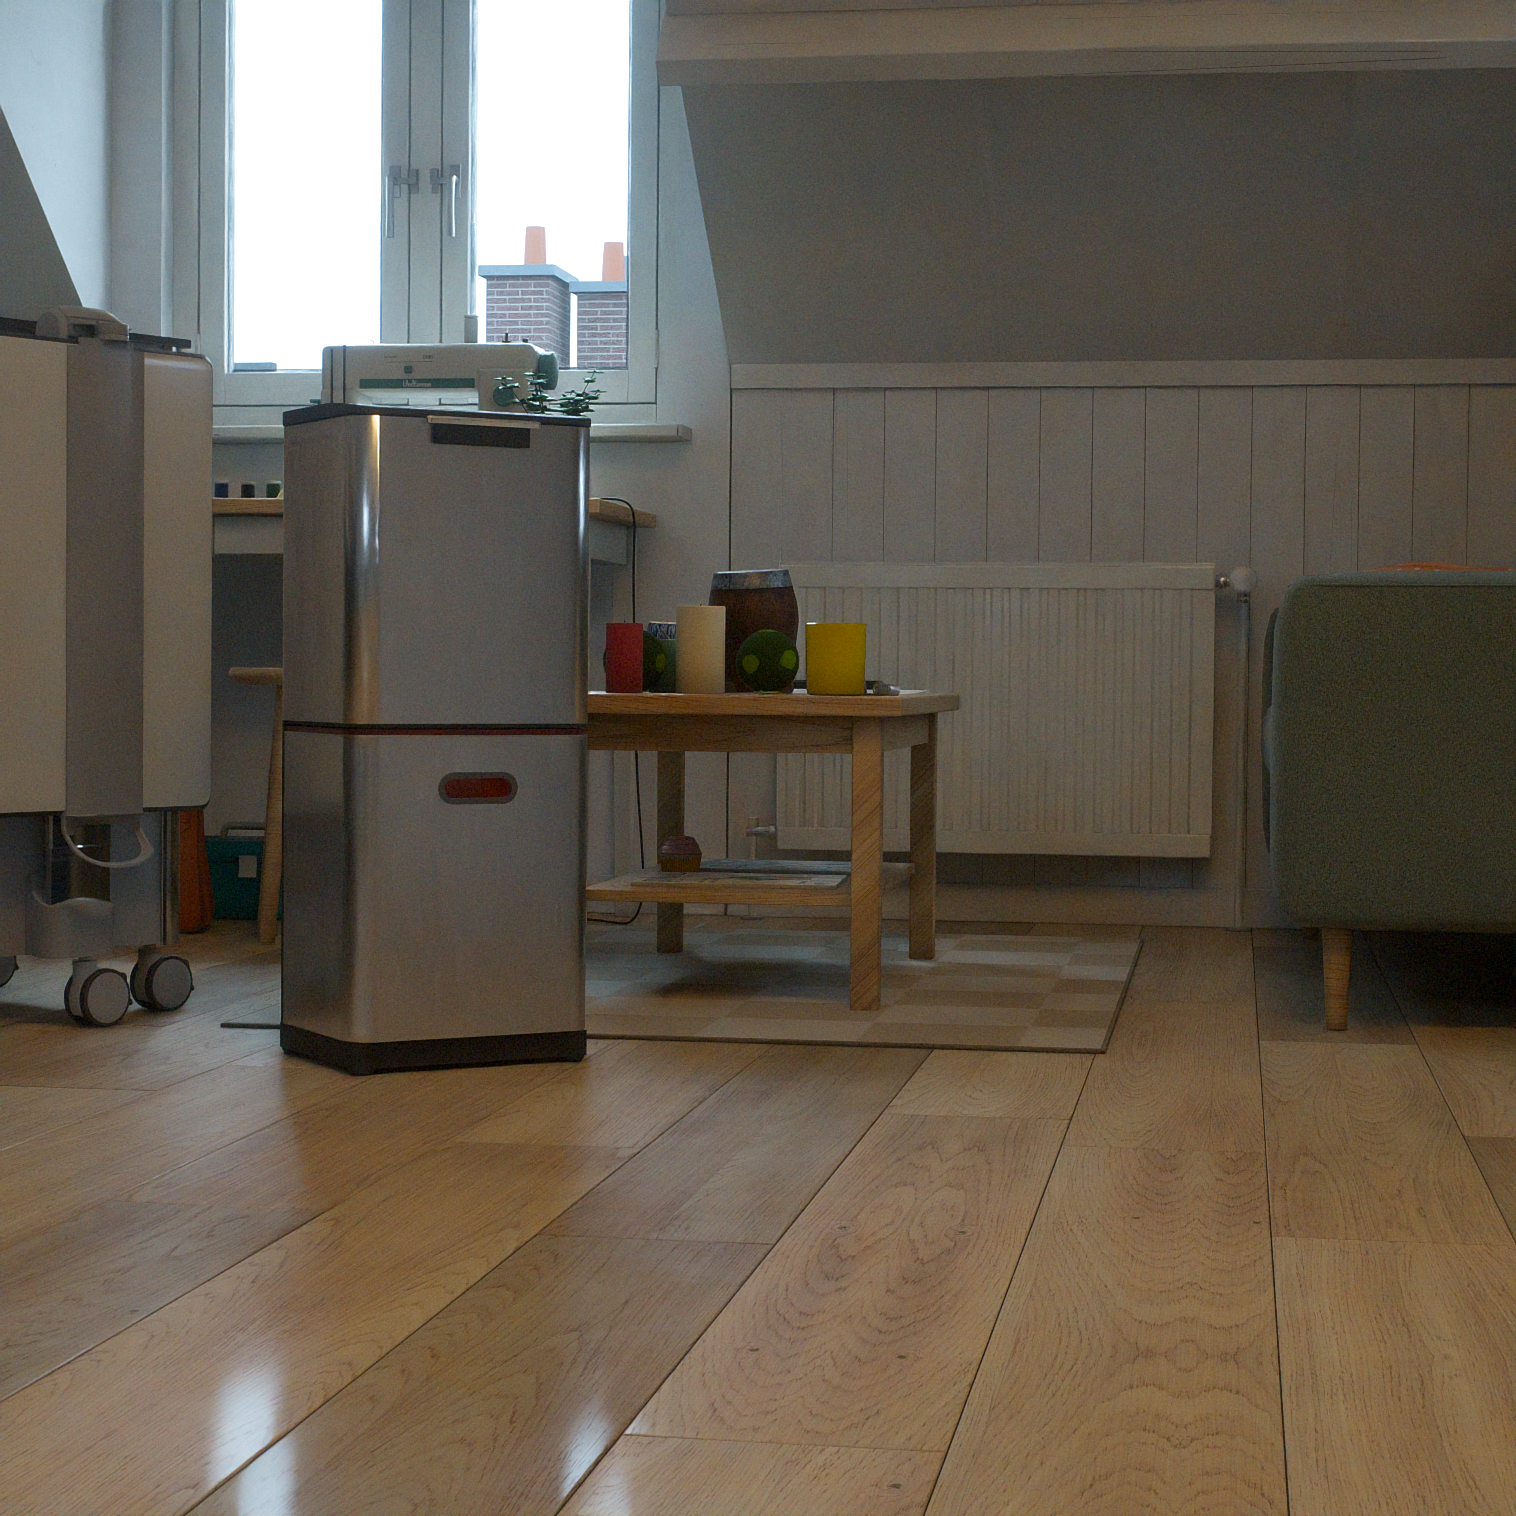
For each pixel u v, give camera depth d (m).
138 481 3.617
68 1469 1.638
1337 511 5.219
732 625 4.151
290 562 3.367
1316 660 3.686
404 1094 3.095
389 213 5.507
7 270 5.393
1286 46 4.538
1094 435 5.285
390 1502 1.580
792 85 4.844
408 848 3.242
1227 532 5.251
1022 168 4.932
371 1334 1.977
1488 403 5.171
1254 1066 3.383
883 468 5.350
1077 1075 3.293
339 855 3.243
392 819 3.232
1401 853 3.673
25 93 5.175
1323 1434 1.740
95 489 3.563
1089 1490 1.615
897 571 5.234
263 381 5.600
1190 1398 1.824
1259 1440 1.725
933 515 5.337
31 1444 1.689
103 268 5.541
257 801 5.561
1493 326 5.098
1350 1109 3.053
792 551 5.381
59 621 3.547
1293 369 5.211
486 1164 2.662
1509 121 4.740
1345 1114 3.018
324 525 3.276
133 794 3.621
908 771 5.246
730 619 4.151
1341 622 3.680
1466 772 3.657
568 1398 1.810
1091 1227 2.387
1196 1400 1.819
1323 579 3.703
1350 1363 1.921
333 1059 3.278
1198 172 4.896
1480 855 3.657
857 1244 2.306
